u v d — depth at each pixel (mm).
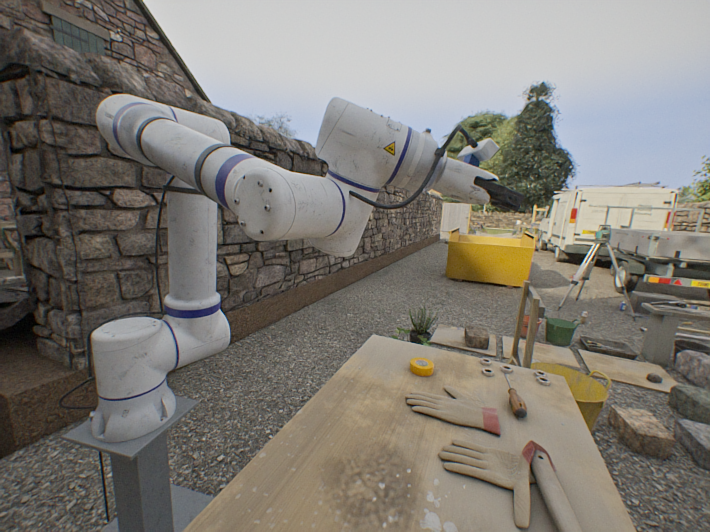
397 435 623
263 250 2889
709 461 1496
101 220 1634
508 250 4701
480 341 2667
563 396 787
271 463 541
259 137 2649
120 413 798
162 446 928
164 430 846
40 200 1517
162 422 857
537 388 818
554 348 2768
